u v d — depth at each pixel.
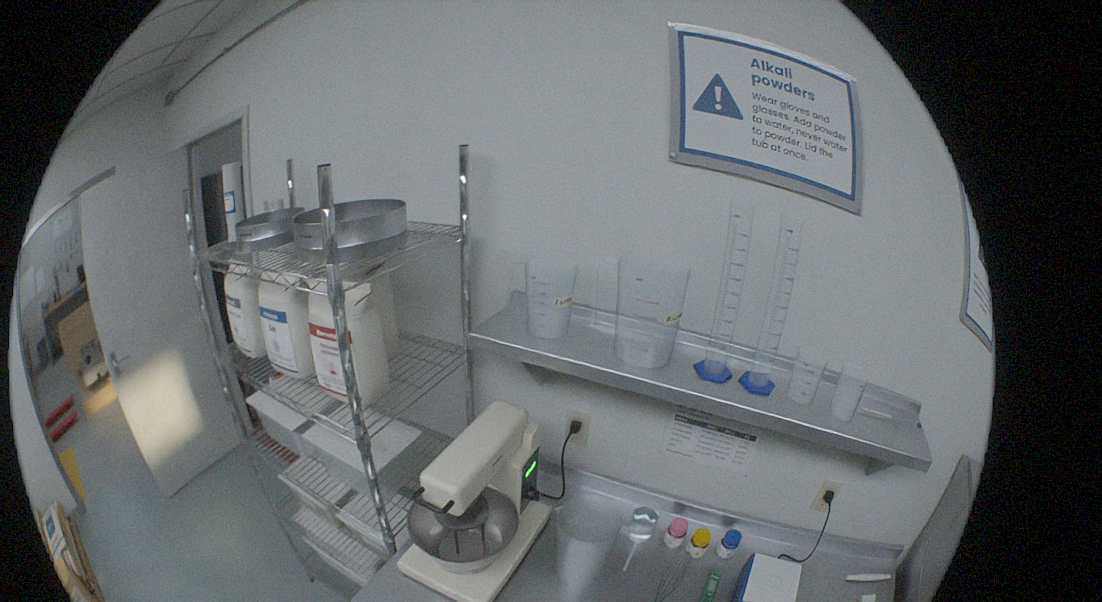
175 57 1.313
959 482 0.500
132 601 1.314
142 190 1.571
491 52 0.887
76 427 2.518
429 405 1.534
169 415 2.118
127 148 1.642
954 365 0.548
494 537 1.050
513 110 0.942
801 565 0.840
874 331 0.711
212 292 2.313
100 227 1.361
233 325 1.173
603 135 0.874
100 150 1.385
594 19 0.734
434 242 1.226
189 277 2.085
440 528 1.068
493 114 0.970
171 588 1.547
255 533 2.059
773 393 0.791
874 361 0.734
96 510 1.791
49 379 3.196
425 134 1.082
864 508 0.858
